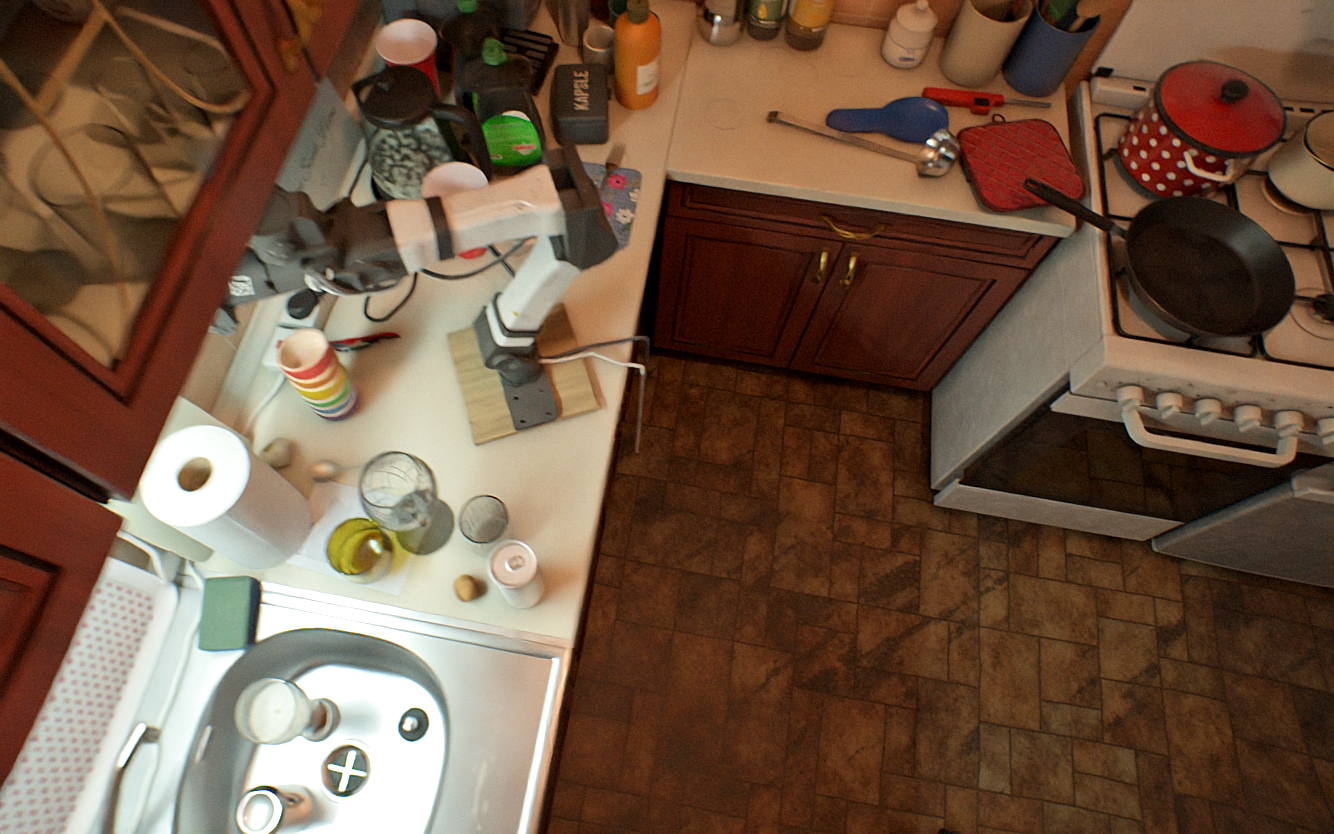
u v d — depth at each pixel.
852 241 1.610
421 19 1.471
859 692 1.896
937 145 1.480
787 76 1.580
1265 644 1.945
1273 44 1.412
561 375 1.287
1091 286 1.387
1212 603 1.984
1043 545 2.045
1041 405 1.533
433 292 1.368
